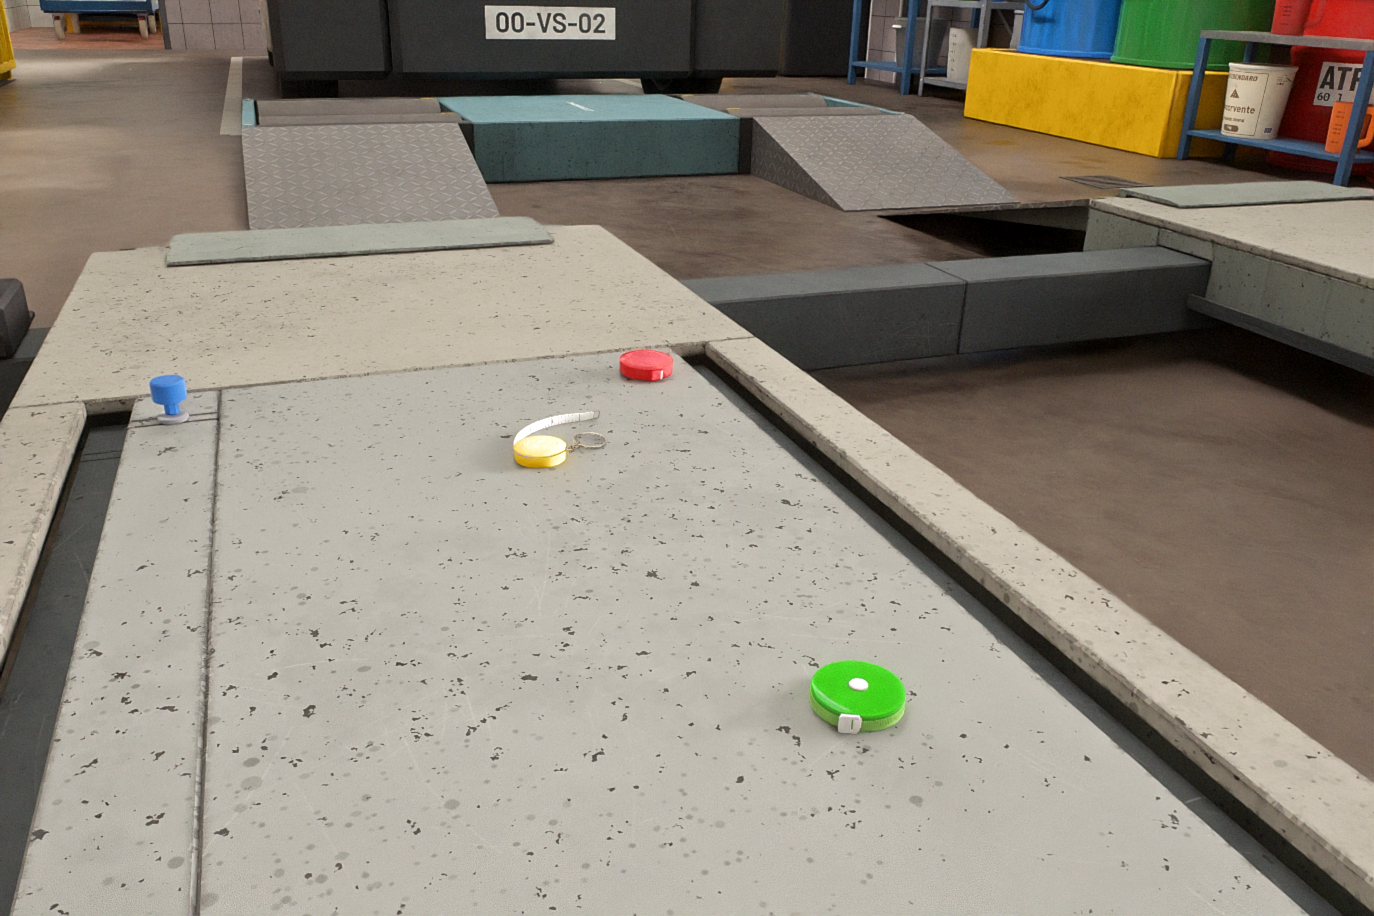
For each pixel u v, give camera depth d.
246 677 0.568
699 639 0.613
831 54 6.764
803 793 0.499
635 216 2.638
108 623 0.611
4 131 3.739
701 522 0.746
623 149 3.097
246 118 2.884
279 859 0.452
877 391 1.545
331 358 1.041
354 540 0.709
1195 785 0.616
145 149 3.427
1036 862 0.462
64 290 1.914
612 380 1.004
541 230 1.541
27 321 1.230
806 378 1.024
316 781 0.497
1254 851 0.505
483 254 1.444
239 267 1.349
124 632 0.603
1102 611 0.652
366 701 0.553
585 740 0.529
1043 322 1.647
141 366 1.006
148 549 0.690
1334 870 0.473
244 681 0.565
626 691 0.567
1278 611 1.019
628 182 3.077
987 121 4.743
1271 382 1.630
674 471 0.822
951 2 5.444
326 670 0.576
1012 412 1.483
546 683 0.571
